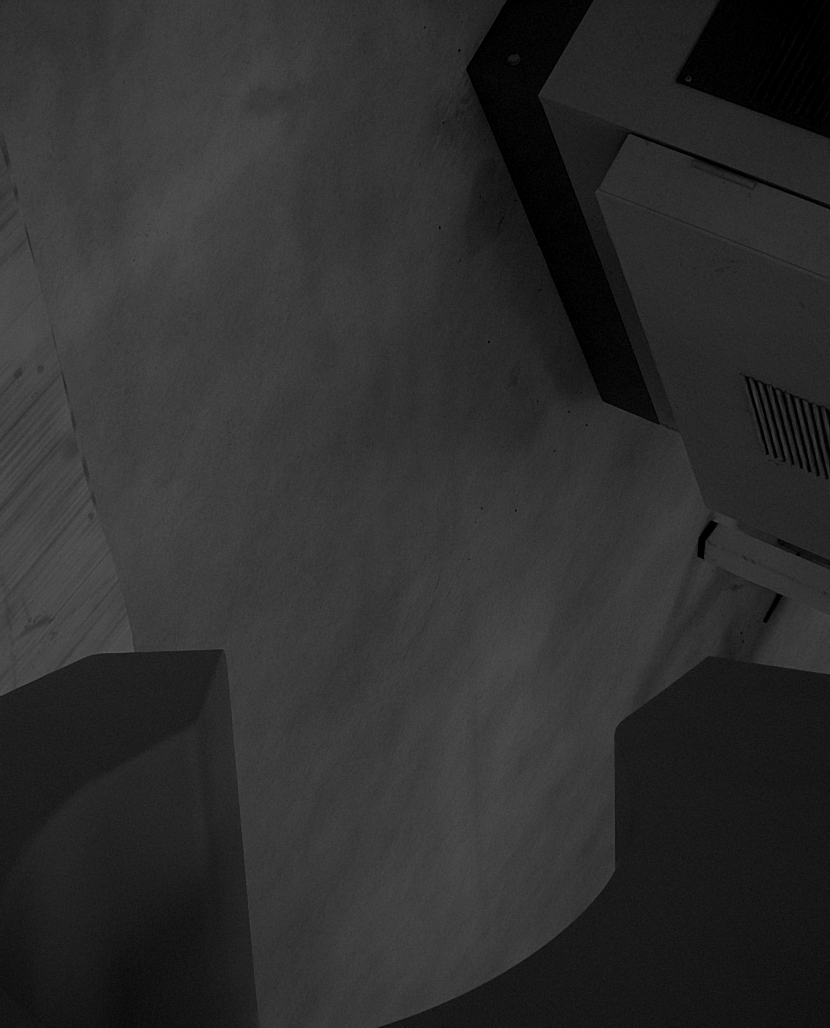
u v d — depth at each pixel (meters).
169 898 0.197
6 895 0.166
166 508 2.528
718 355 2.875
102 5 2.084
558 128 2.743
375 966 3.591
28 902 0.172
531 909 4.143
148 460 2.458
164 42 2.190
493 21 2.741
